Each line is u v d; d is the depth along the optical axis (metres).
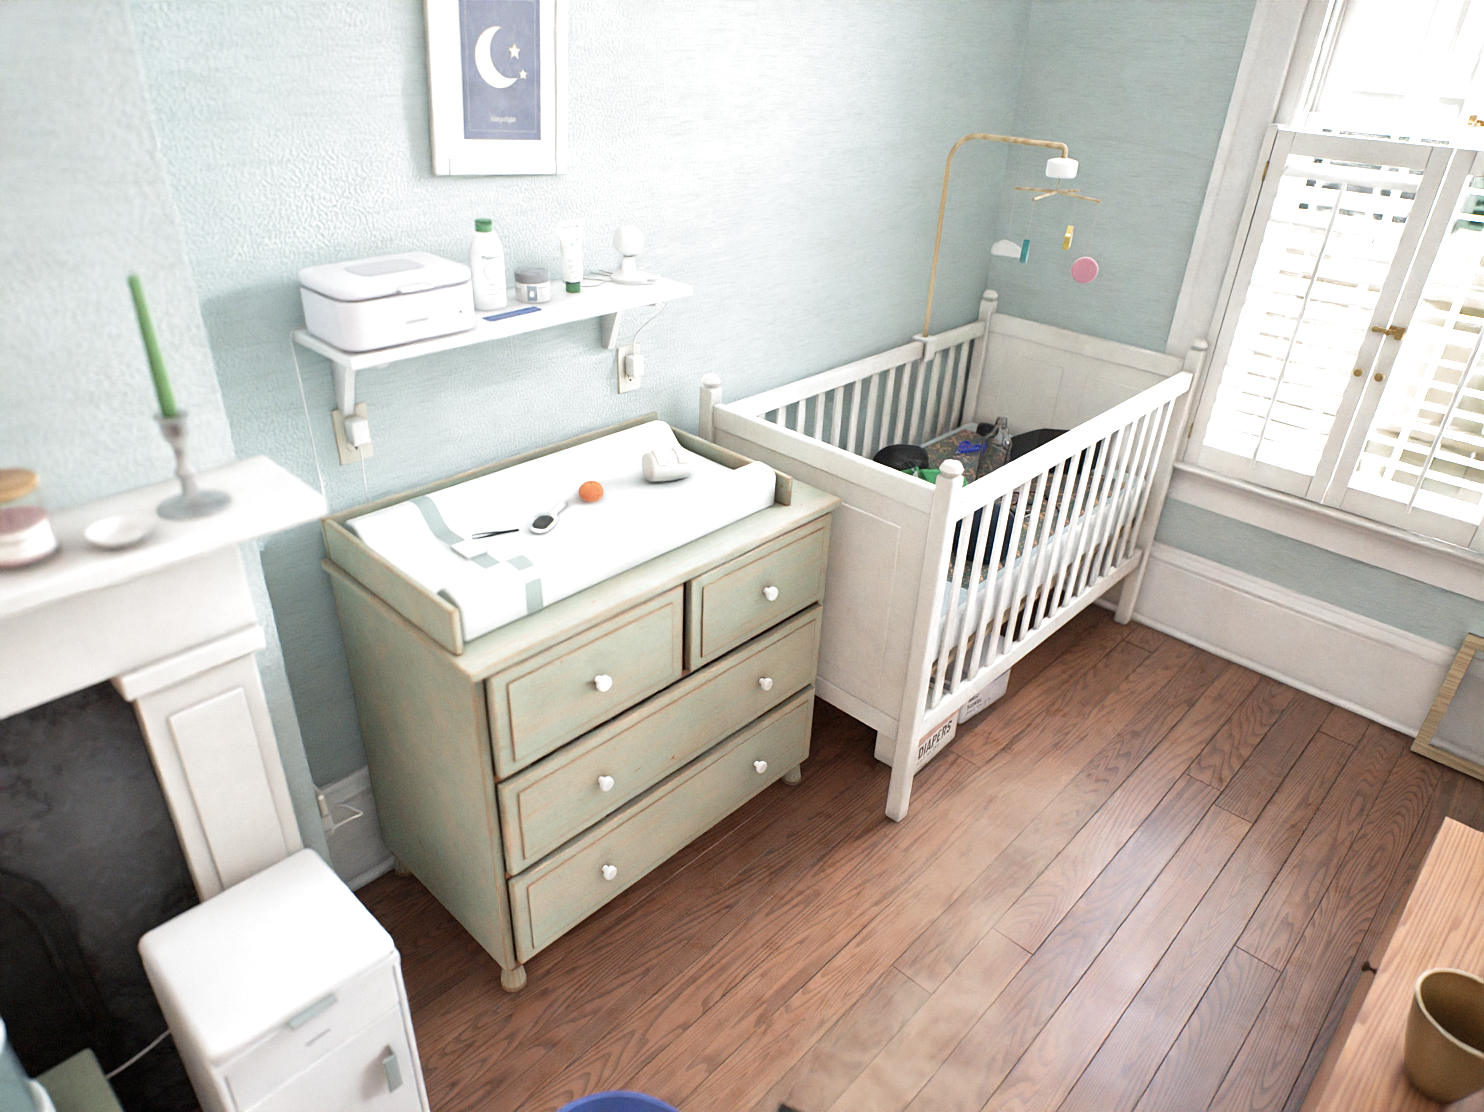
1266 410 2.886
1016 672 3.130
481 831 1.821
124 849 1.521
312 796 1.760
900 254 2.984
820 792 2.615
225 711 1.516
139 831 1.528
